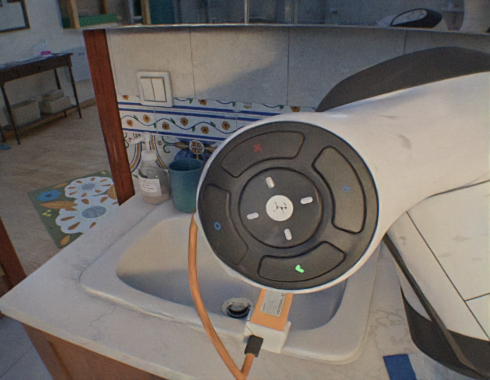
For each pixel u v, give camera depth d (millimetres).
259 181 144
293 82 725
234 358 508
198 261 854
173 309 576
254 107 781
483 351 162
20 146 3661
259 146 143
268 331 315
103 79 872
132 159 973
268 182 142
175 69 799
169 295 784
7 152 3529
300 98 736
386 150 140
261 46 711
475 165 150
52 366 699
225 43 732
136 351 519
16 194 2743
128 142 949
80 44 4562
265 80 743
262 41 705
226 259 157
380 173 135
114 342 533
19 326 1612
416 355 495
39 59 3669
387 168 138
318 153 136
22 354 1476
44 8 3953
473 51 170
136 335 545
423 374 468
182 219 817
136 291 613
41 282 649
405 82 167
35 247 2145
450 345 171
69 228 2312
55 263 696
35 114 3860
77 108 4727
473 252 160
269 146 141
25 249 2129
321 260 138
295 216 140
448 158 147
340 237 135
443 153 147
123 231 788
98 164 3186
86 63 4590
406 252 187
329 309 716
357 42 647
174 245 837
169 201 873
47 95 4027
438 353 182
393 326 547
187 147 892
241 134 149
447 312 173
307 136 138
